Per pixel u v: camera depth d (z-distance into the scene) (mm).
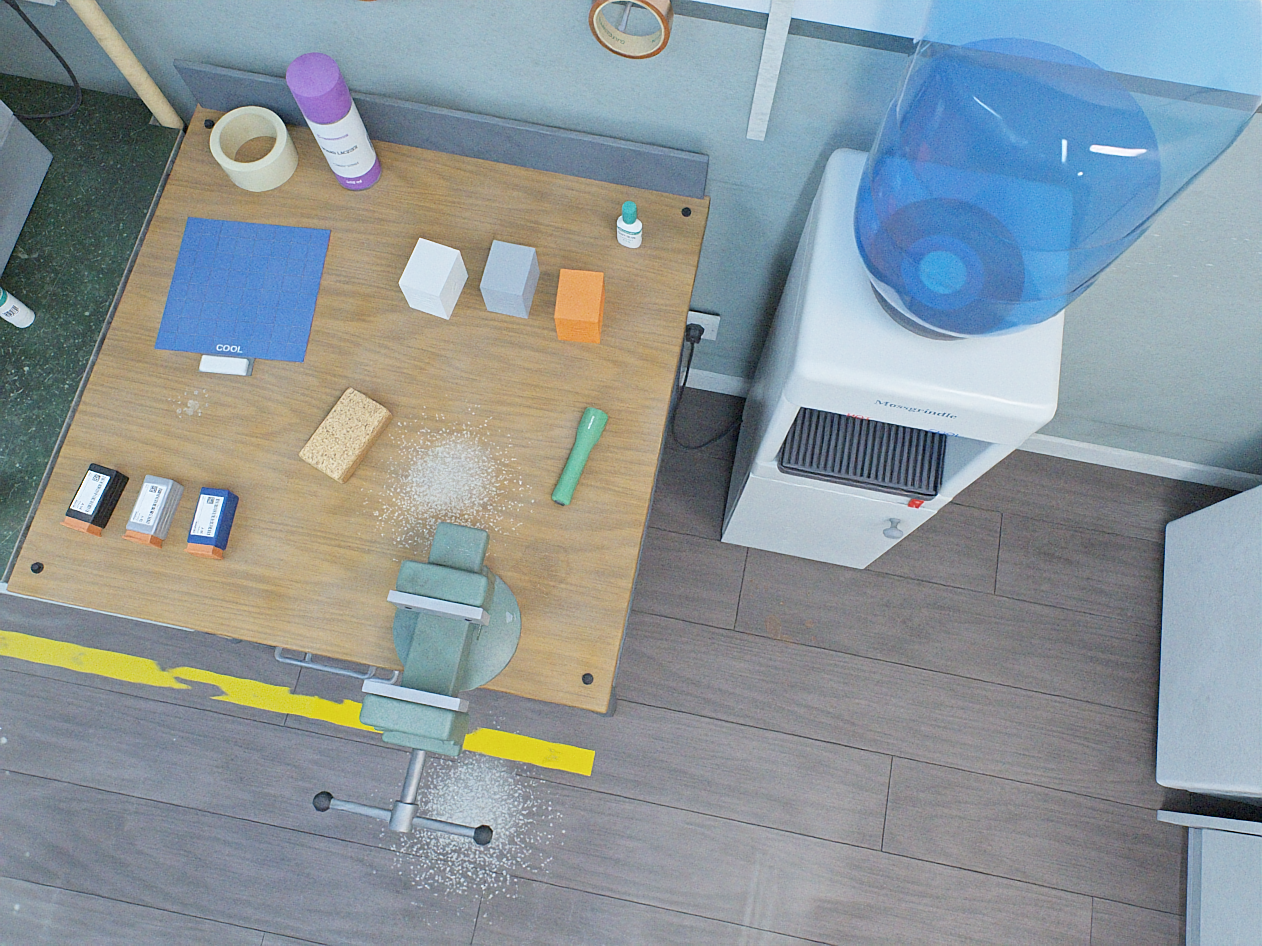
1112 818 1854
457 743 1041
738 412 2083
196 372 1237
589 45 1143
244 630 1143
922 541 2006
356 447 1180
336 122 1178
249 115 1296
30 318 1269
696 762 1872
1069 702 1915
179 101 1436
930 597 1972
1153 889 1818
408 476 1201
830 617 1957
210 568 1164
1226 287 1361
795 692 1913
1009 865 1827
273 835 1824
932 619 1959
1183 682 1800
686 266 1290
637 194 1321
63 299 1285
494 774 1860
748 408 1878
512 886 1804
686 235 1304
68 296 1287
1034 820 1850
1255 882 1542
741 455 1802
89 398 1224
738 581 1976
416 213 1308
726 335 1835
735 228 1465
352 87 1316
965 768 1876
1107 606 1972
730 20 1060
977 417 1100
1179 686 1810
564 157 1287
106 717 1881
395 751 1870
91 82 1436
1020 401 1071
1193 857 1822
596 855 1821
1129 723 1905
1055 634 1954
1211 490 2047
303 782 1852
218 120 1345
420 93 1298
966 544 2005
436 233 1299
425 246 1217
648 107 1231
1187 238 1272
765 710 1902
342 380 1236
